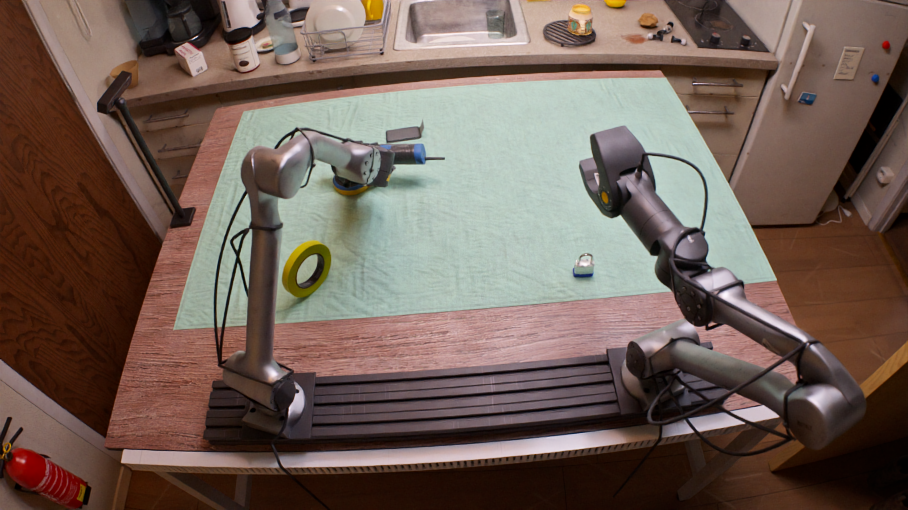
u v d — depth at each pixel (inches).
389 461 35.86
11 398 47.95
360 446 36.52
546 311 42.58
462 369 38.13
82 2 59.83
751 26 68.86
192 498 66.80
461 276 45.20
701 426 35.60
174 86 66.75
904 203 81.90
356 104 61.99
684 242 27.19
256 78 65.65
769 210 86.08
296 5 75.84
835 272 83.32
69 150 61.00
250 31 63.32
